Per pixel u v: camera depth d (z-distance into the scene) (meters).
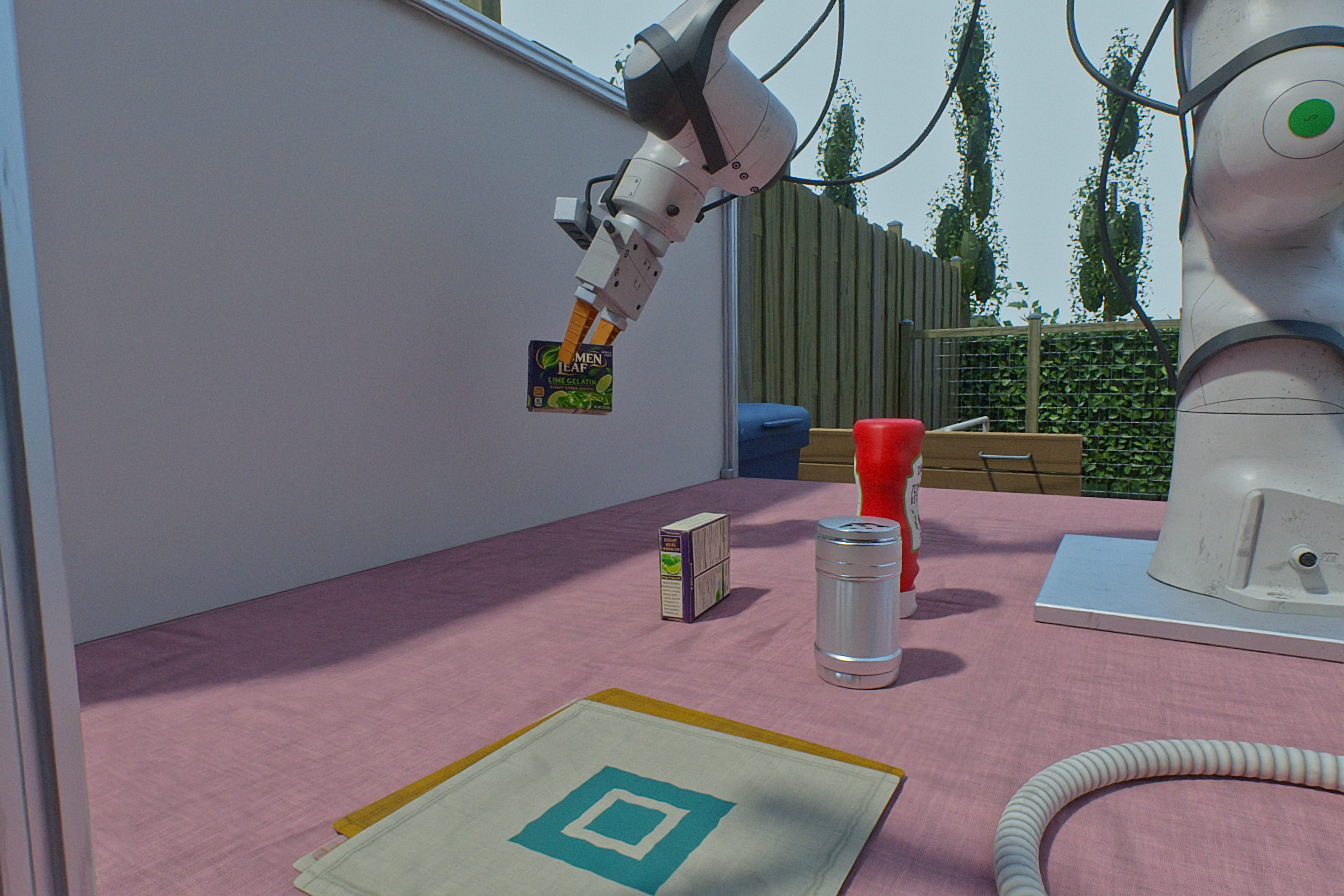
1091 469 5.742
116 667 0.522
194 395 0.633
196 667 0.520
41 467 0.186
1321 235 0.603
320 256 0.725
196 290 0.631
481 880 0.287
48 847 0.193
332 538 0.748
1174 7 0.590
